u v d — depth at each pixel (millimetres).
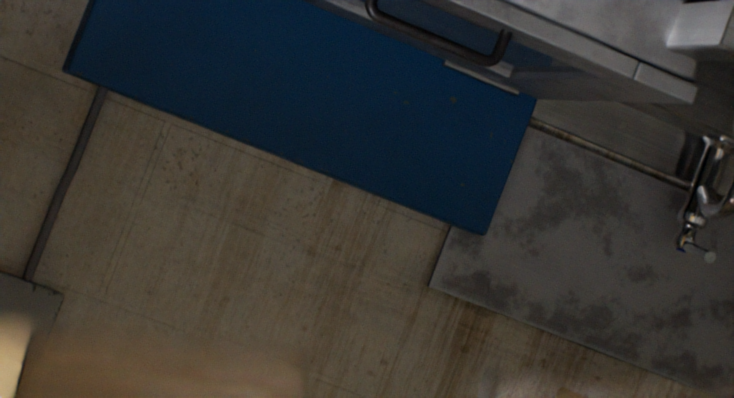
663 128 2570
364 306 2497
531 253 2539
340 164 2416
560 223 2547
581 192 2552
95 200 2400
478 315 2538
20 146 2372
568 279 2554
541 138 2533
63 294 2396
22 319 2345
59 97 2381
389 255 2502
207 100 2368
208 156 2433
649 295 2585
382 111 2425
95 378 69
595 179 2556
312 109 2402
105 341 2413
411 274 2511
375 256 2497
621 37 2030
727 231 2609
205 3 2360
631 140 2559
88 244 2401
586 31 2019
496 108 2464
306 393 2484
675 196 2587
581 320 2562
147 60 2346
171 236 2427
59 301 2356
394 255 2503
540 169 2535
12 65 2364
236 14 2371
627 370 2596
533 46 2068
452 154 2452
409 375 2518
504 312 2534
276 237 2462
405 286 2510
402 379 2516
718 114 2495
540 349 2563
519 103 2471
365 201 2489
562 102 2531
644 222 2577
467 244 2515
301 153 2402
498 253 2527
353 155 2419
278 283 2466
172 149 2421
